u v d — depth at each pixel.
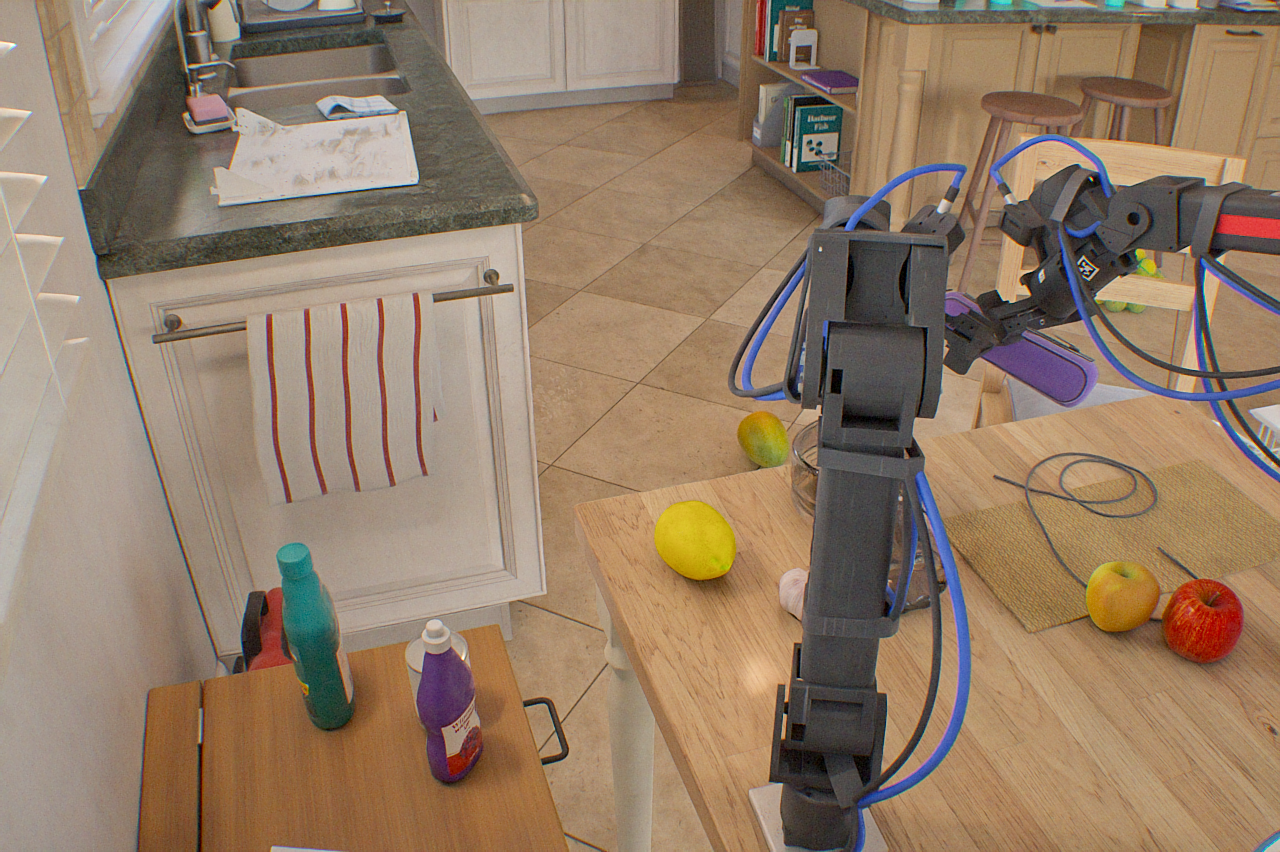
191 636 1.668
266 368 1.531
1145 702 0.915
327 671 1.214
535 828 1.150
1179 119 3.592
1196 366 1.899
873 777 0.743
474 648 1.396
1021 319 1.063
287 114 2.020
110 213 1.455
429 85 2.197
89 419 1.263
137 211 1.560
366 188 1.618
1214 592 0.948
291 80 2.749
